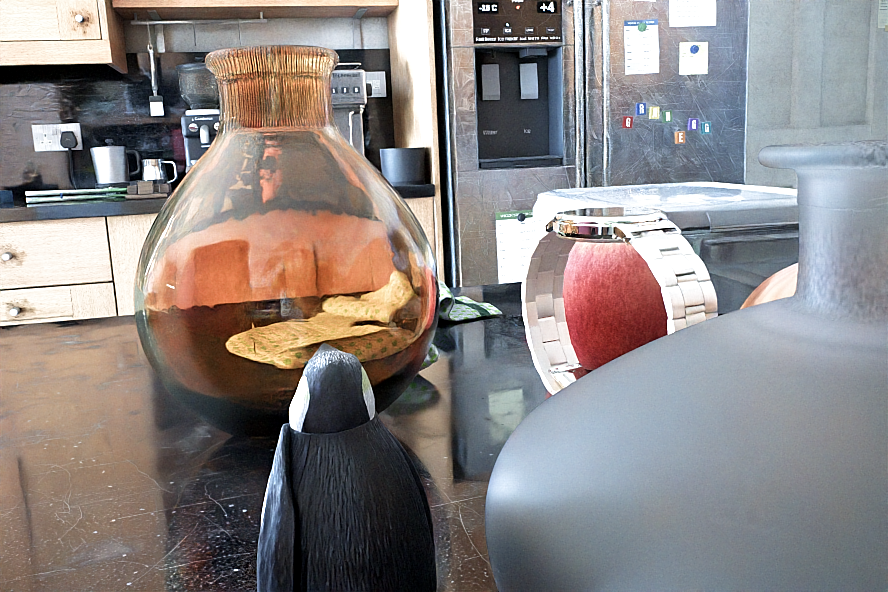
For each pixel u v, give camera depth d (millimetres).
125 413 361
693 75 2350
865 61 3128
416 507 147
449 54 2205
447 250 2425
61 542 241
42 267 2138
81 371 436
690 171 2399
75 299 2171
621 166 2347
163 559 228
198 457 304
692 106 2365
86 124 2653
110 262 2175
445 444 306
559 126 2308
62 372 436
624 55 2292
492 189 2270
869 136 3173
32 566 228
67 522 255
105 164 2505
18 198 2608
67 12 2299
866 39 3112
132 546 237
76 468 299
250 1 2503
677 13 2306
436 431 321
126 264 2185
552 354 348
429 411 345
